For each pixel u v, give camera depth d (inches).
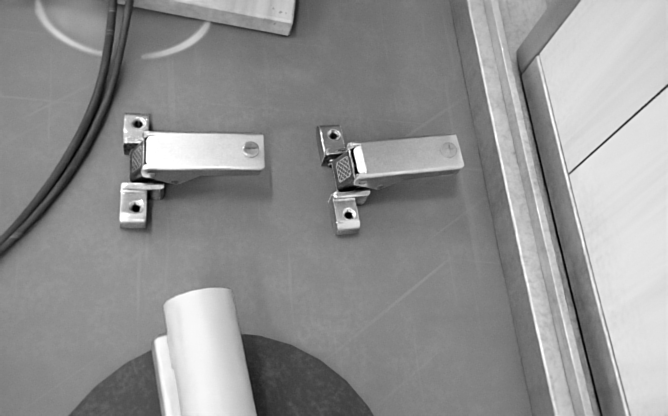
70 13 20.93
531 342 18.98
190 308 14.51
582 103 18.61
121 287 18.26
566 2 19.12
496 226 20.76
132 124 19.41
